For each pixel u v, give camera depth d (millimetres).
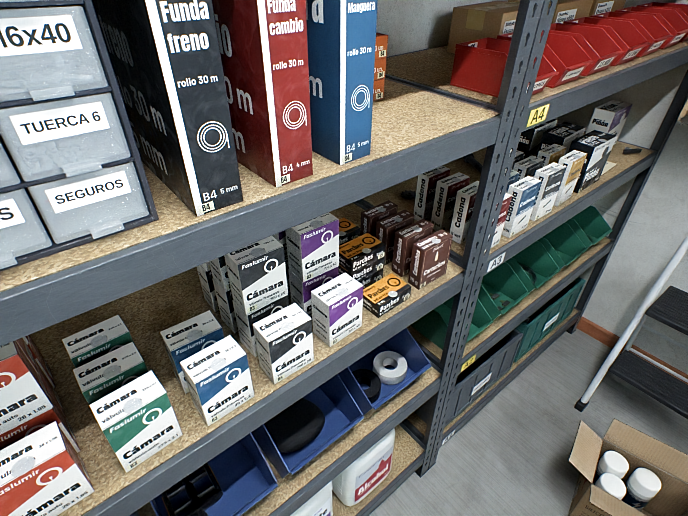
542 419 1600
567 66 904
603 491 1190
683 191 1472
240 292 654
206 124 414
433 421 1240
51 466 497
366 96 536
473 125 686
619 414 1622
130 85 465
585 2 1159
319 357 734
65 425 579
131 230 433
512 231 1025
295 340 668
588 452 1267
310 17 495
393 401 1078
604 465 1275
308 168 528
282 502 887
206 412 613
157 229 435
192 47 375
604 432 1563
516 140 777
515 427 1572
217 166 442
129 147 401
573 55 888
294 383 692
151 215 443
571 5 1122
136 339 764
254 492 899
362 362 1171
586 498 1244
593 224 1655
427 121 697
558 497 1382
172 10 353
